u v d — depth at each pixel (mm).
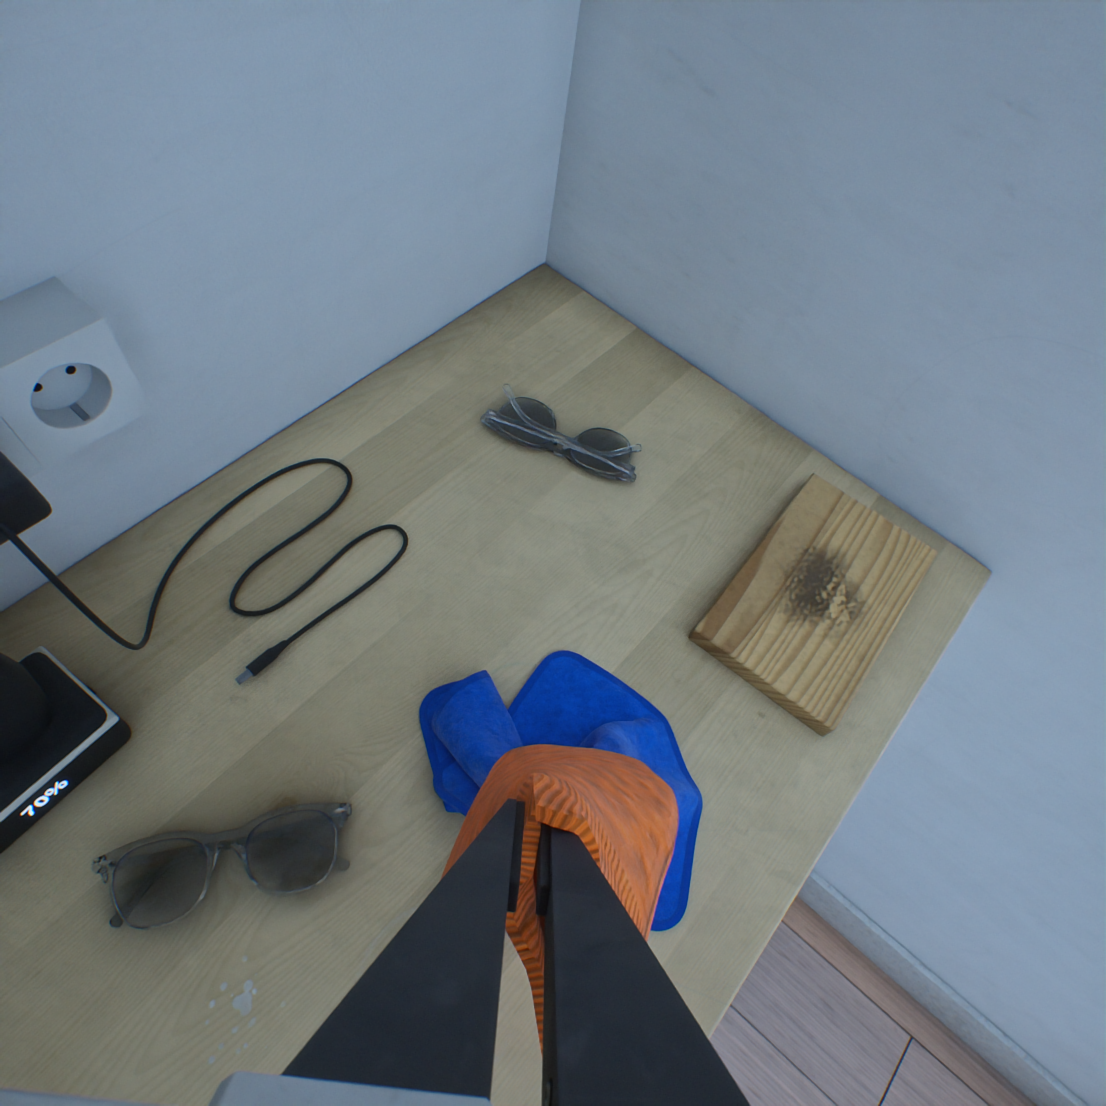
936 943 1093
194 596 490
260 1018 379
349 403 590
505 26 481
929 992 1192
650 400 637
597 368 647
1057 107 383
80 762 405
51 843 406
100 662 459
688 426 627
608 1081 81
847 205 487
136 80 331
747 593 528
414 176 505
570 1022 90
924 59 408
